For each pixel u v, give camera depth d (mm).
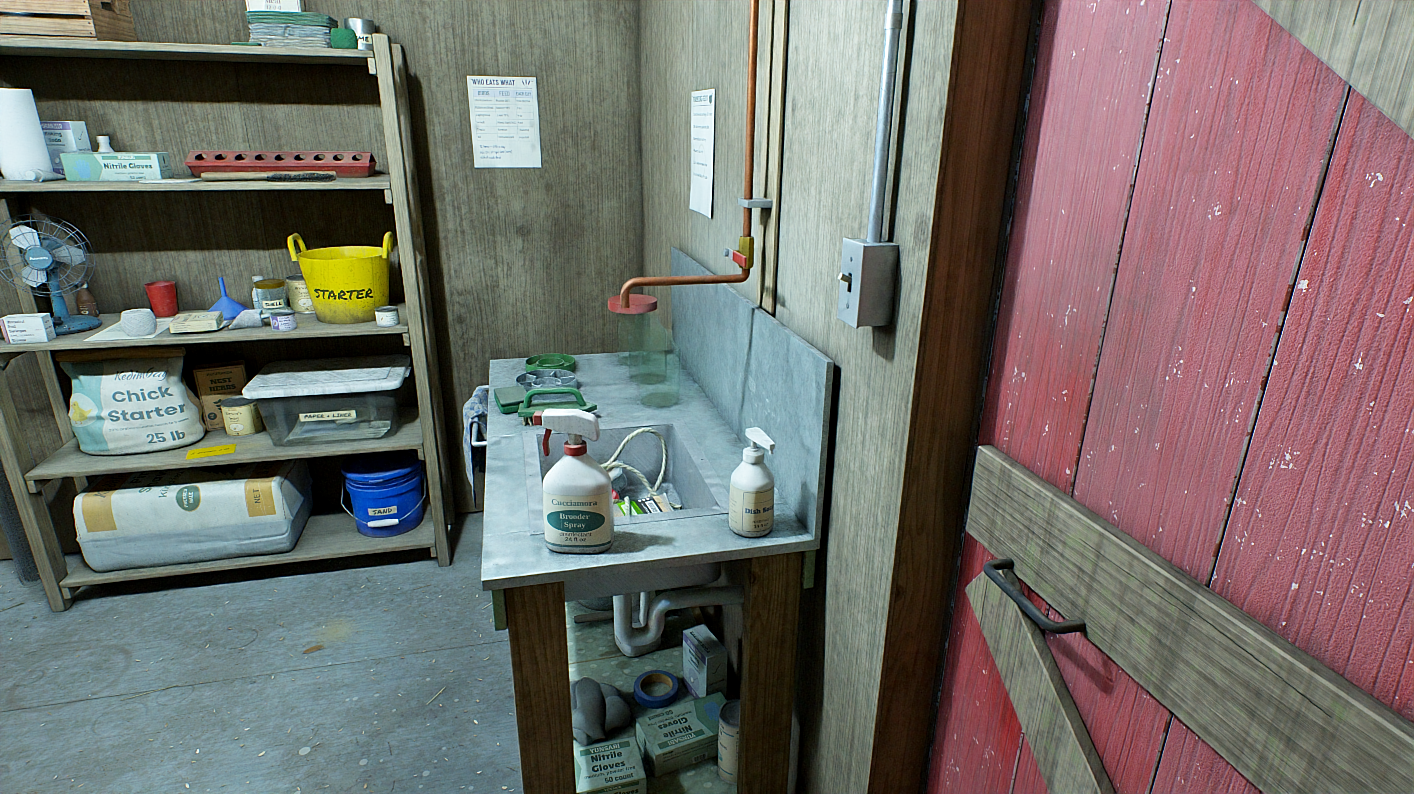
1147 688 705
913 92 882
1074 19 759
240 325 2236
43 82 2170
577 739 1620
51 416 2465
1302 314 561
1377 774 515
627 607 1570
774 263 1366
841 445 1155
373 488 2498
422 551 2680
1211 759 666
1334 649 556
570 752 1281
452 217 2557
